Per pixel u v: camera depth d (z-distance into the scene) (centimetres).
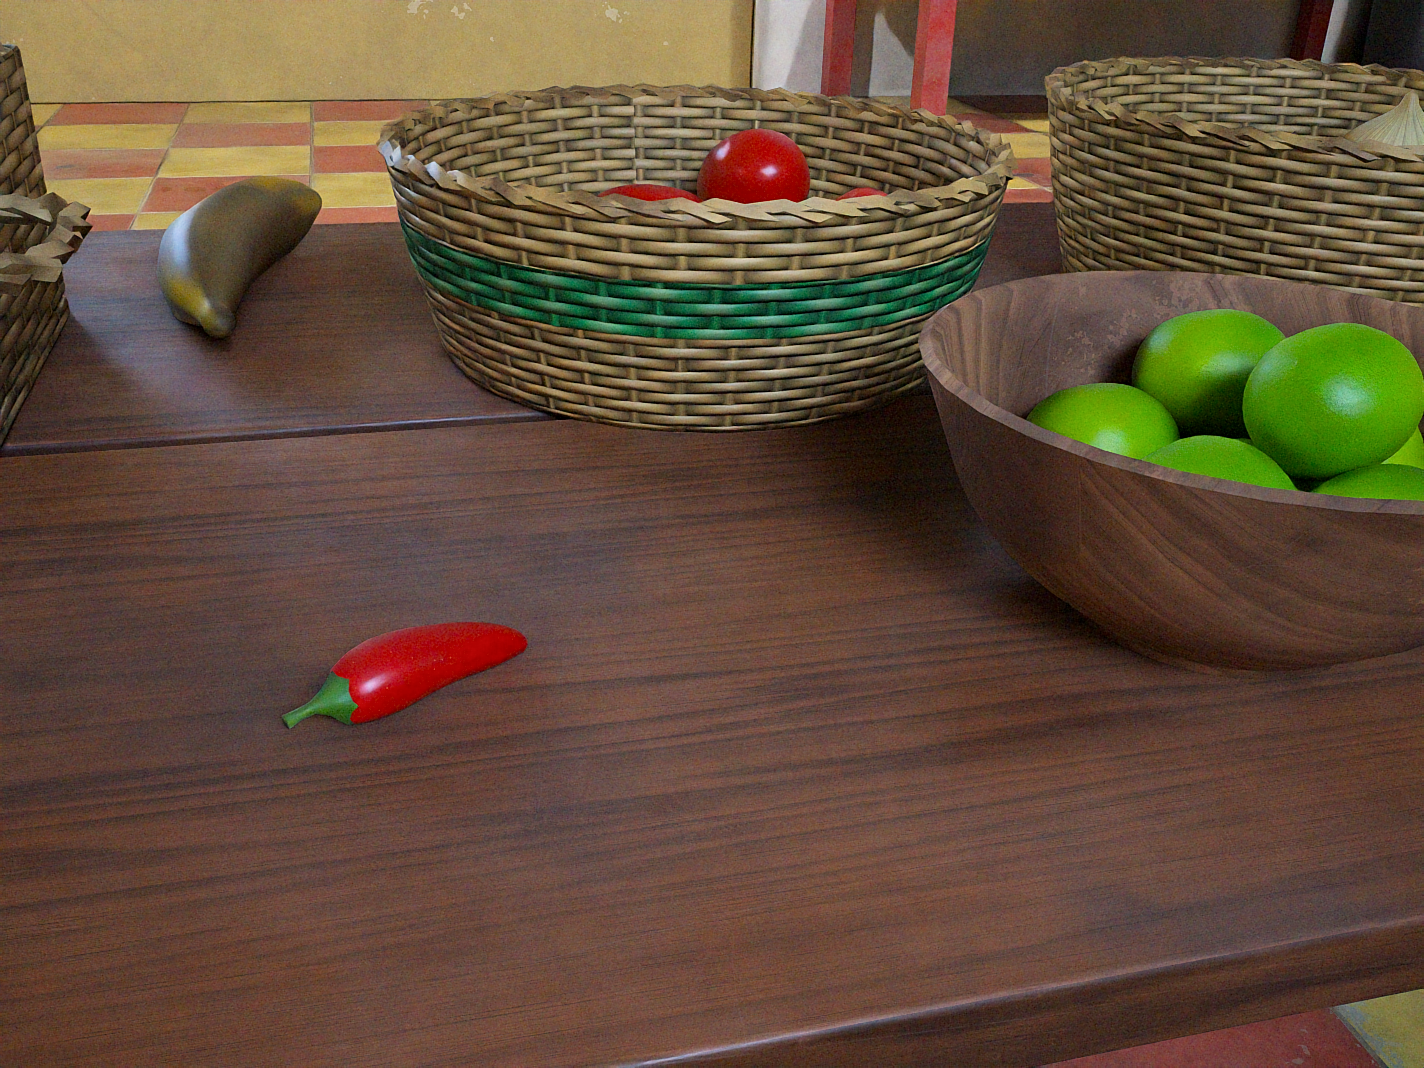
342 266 74.9
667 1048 26.5
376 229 82.3
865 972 28.5
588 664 39.0
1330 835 33.1
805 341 52.4
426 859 31.3
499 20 238.0
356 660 35.5
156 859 31.0
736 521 47.7
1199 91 83.6
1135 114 63.7
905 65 260.3
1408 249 59.8
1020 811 33.5
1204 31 273.0
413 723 36.1
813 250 50.0
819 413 55.2
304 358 61.3
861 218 49.9
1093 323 47.9
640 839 32.1
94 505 47.2
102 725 35.6
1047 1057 29.3
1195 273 48.3
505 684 37.9
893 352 55.4
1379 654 36.1
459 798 33.3
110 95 227.6
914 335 55.7
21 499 47.5
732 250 49.3
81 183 175.2
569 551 45.2
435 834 32.1
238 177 181.2
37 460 50.5
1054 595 43.6
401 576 43.3
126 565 43.4
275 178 75.4
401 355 62.1
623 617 41.4
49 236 46.8
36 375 57.5
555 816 32.8
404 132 60.5
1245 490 31.6
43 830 31.7
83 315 65.8
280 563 43.9
